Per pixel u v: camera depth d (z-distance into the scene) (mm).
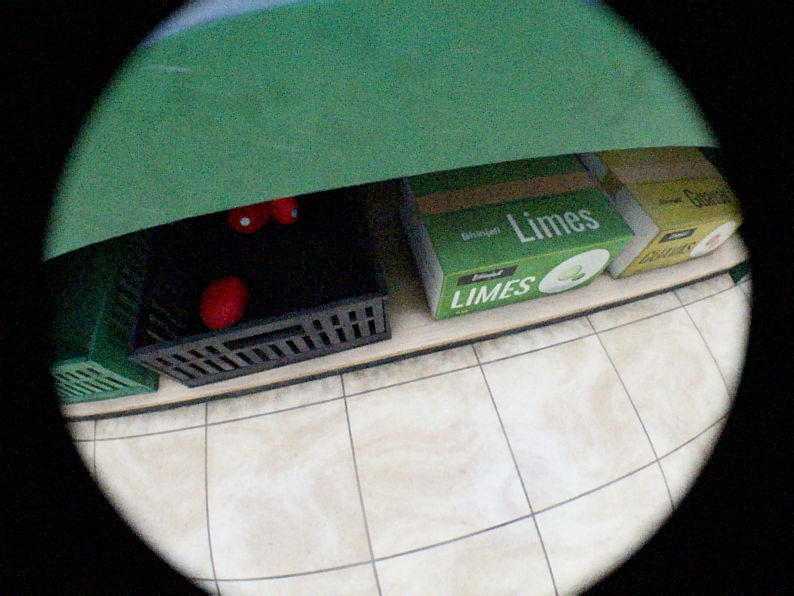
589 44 130
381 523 530
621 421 608
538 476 563
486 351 699
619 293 634
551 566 478
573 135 178
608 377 659
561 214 524
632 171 590
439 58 127
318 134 145
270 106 128
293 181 164
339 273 658
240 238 715
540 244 490
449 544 509
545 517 524
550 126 169
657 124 180
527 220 517
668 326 718
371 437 610
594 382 654
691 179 585
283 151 148
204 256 689
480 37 122
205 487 557
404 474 573
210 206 163
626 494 532
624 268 613
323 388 662
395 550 506
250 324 424
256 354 499
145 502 532
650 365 668
